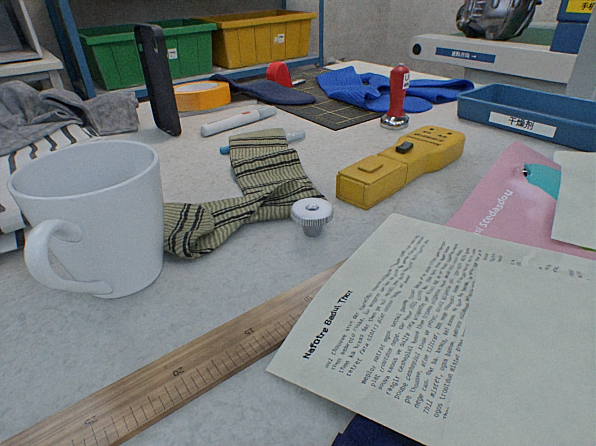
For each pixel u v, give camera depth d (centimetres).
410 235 34.8
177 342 26.1
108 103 62.7
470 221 36.1
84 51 183.1
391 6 299.8
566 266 29.6
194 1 217.6
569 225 33.3
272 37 212.7
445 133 48.1
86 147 30.5
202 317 27.9
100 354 25.5
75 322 27.9
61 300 29.9
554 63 149.0
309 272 31.6
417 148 44.5
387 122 58.1
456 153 47.3
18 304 29.7
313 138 56.5
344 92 68.8
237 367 23.6
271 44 214.1
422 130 49.3
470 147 51.7
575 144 49.5
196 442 20.5
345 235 35.8
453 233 35.0
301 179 44.5
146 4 204.5
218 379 23.0
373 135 56.7
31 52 151.3
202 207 37.8
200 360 24.1
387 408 20.1
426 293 27.1
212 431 20.9
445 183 43.5
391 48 313.0
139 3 202.5
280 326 26.1
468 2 170.9
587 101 55.6
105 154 31.2
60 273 32.6
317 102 70.8
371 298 26.3
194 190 44.3
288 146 54.3
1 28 159.0
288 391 22.7
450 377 21.2
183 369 23.6
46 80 188.3
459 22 184.1
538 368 21.1
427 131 48.9
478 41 173.9
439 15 271.3
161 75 56.0
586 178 38.3
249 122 62.7
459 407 19.7
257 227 37.4
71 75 195.4
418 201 40.4
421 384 21.0
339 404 22.0
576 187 36.6
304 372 22.8
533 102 61.3
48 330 27.4
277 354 24.3
